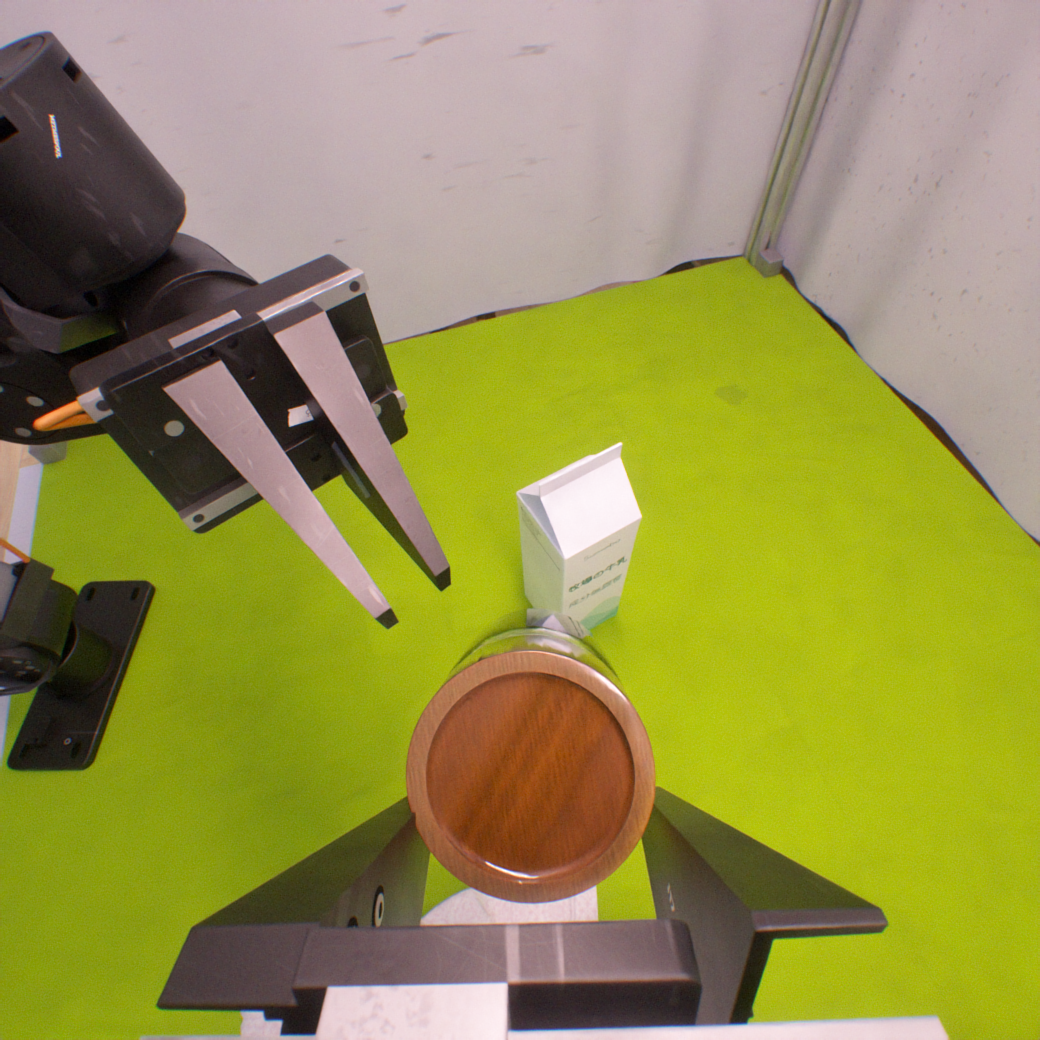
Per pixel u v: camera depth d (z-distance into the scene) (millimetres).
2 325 222
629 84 660
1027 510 617
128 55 507
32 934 461
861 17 644
